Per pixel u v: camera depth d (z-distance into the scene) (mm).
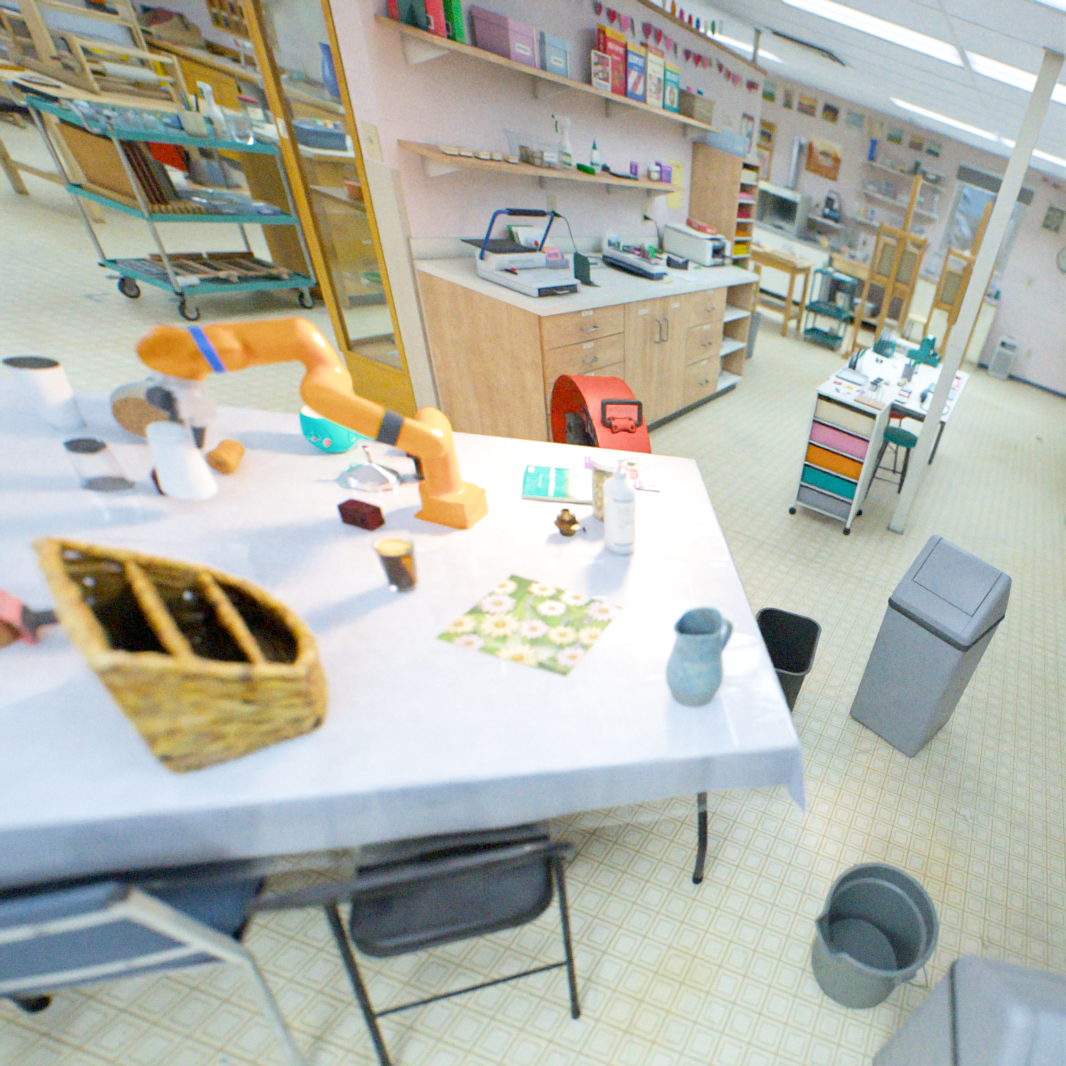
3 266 3439
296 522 1458
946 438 5941
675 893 1791
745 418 4851
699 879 1811
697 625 1319
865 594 3345
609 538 1688
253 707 961
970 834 2270
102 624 998
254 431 1684
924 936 1654
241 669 917
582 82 3190
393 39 2321
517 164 2827
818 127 7891
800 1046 1578
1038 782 2587
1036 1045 920
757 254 6767
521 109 2954
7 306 3146
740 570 3182
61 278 3518
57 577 859
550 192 3307
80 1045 1222
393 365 3057
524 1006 1478
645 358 3643
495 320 2772
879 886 1752
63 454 1414
